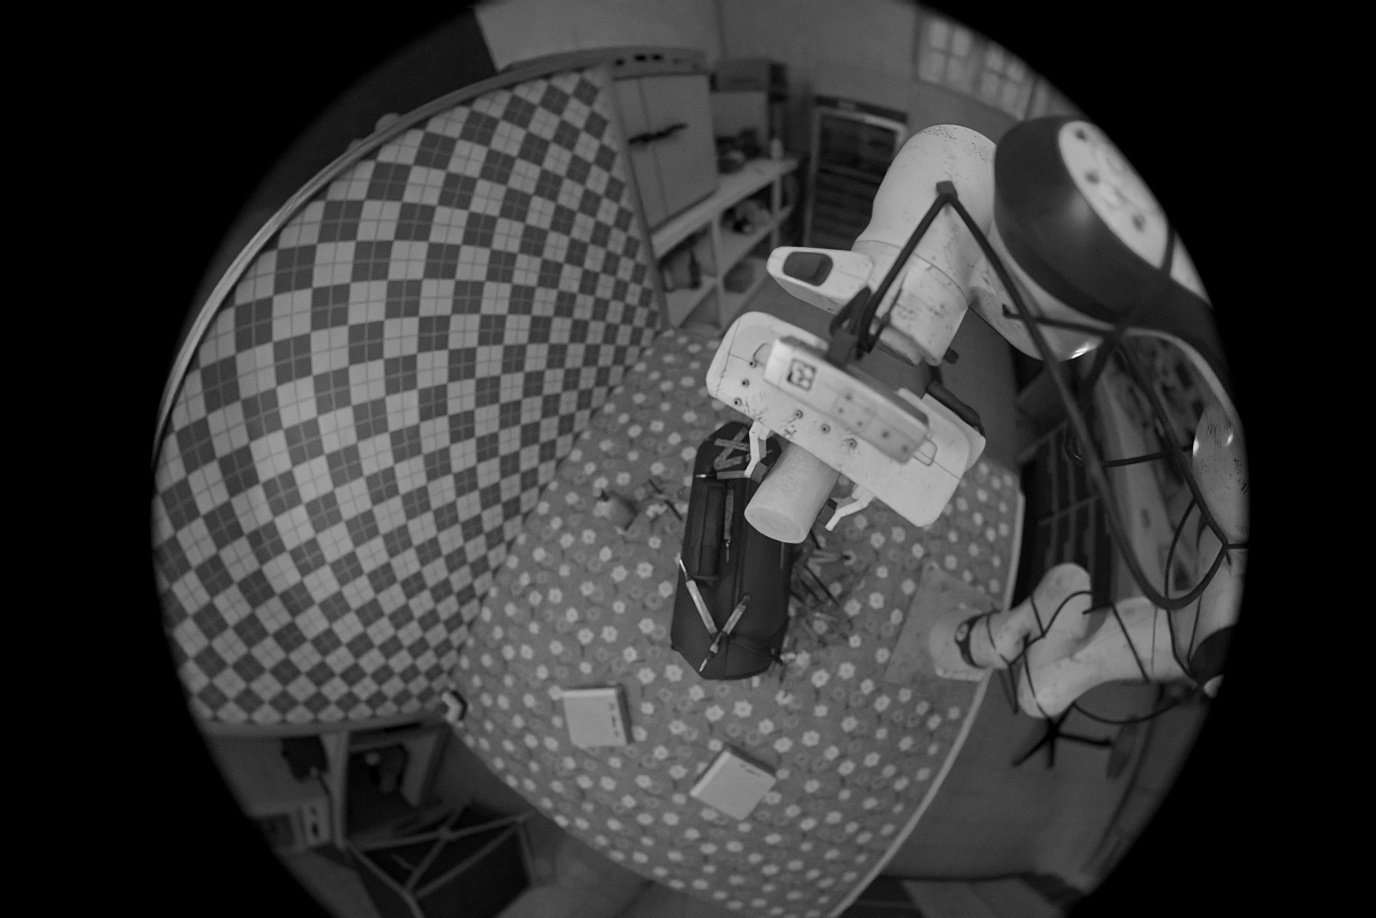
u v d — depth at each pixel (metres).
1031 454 1.302
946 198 0.084
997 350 1.765
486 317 0.449
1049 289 0.058
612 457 0.849
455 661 0.691
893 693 0.576
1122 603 0.157
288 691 0.195
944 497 0.177
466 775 1.176
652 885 0.832
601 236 0.565
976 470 0.721
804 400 0.156
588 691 0.606
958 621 0.536
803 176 1.874
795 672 0.627
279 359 0.139
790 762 0.556
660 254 1.038
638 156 0.694
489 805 1.107
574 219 0.476
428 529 0.518
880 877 0.768
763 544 0.472
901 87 0.502
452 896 0.370
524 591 0.751
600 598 0.727
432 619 0.584
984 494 0.695
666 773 0.573
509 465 0.681
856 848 0.437
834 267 0.147
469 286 0.381
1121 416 0.553
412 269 0.272
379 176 0.123
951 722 0.520
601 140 0.372
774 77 0.844
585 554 0.767
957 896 0.436
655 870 0.468
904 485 0.190
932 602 0.624
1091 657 0.177
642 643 0.683
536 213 0.397
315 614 0.280
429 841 0.571
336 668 0.322
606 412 0.904
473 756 1.224
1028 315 0.068
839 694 0.596
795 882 0.419
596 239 0.559
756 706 0.611
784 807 0.515
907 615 0.630
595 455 0.858
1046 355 0.066
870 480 0.201
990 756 0.928
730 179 1.277
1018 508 0.667
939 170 0.080
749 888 0.427
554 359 0.662
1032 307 0.080
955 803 0.873
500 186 0.300
